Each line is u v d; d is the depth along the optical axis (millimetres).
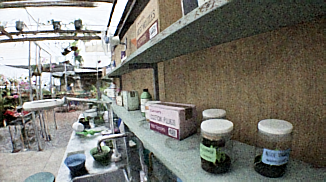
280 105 272
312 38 194
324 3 109
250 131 349
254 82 336
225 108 432
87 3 1669
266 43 293
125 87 1692
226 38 323
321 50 181
